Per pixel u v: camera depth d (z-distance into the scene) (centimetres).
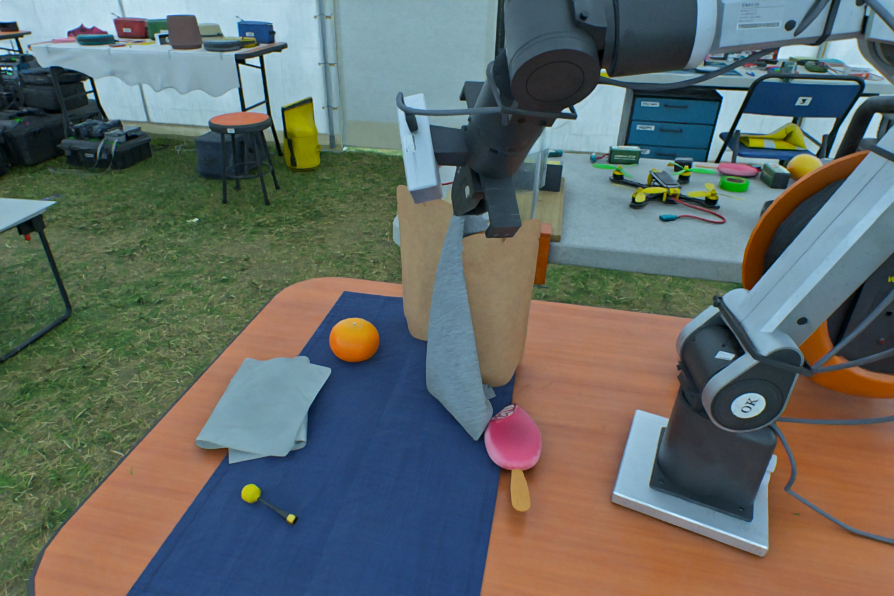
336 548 50.1
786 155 257.8
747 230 111.6
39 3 411.1
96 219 302.5
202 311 223.7
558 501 55.0
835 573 48.7
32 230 200.3
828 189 62.3
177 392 181.6
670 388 69.7
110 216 306.2
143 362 195.1
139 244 272.9
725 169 138.4
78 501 144.9
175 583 47.3
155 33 367.3
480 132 44.7
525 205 118.1
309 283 91.8
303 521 52.5
